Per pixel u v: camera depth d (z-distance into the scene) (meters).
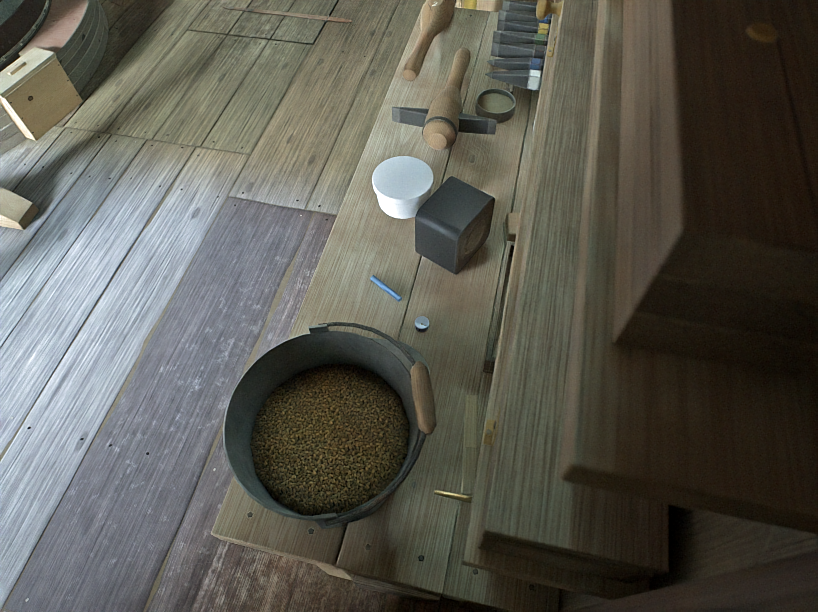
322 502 0.649
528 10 1.397
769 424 0.196
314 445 0.677
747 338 0.191
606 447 0.193
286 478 0.662
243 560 1.486
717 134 0.177
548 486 0.390
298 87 2.589
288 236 2.099
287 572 1.468
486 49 1.384
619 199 0.250
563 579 0.429
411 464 0.591
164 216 2.164
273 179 2.262
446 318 0.957
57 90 2.422
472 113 1.250
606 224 0.248
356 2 2.991
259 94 2.567
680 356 0.212
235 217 2.153
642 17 0.272
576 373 0.211
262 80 2.625
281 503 0.654
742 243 0.155
